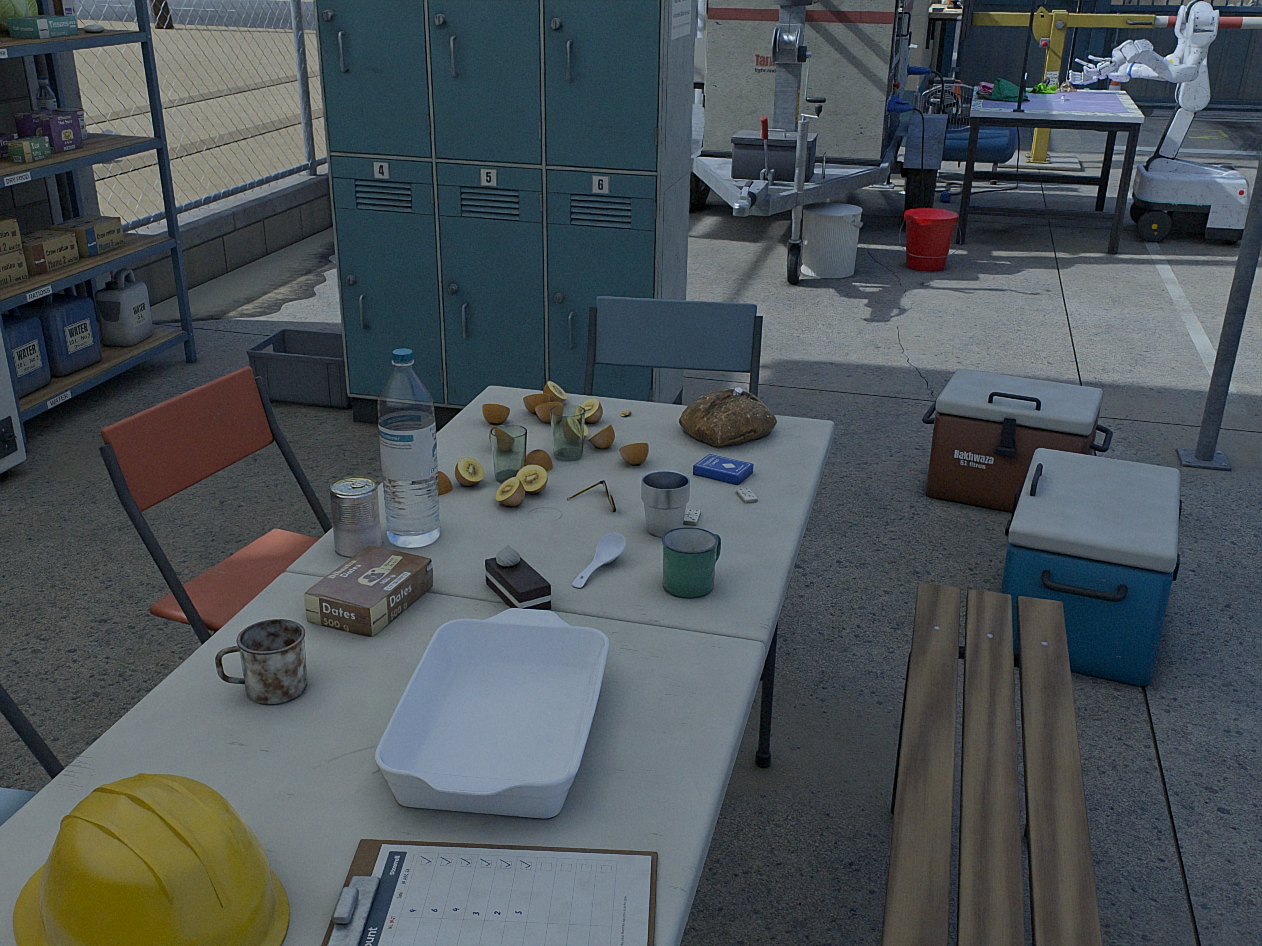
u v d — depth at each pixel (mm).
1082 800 1913
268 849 1357
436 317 4274
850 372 5130
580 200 3991
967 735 2061
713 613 1830
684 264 4379
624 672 1683
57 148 4417
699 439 2435
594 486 2218
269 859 1342
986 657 2282
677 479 2076
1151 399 4868
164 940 1144
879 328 5701
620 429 2499
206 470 2450
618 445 2421
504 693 1619
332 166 4159
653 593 1883
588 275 4071
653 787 1459
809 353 5355
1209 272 6679
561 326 4166
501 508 2153
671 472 2077
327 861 1340
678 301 3068
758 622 1808
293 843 1366
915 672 2233
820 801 2604
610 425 2391
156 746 1524
